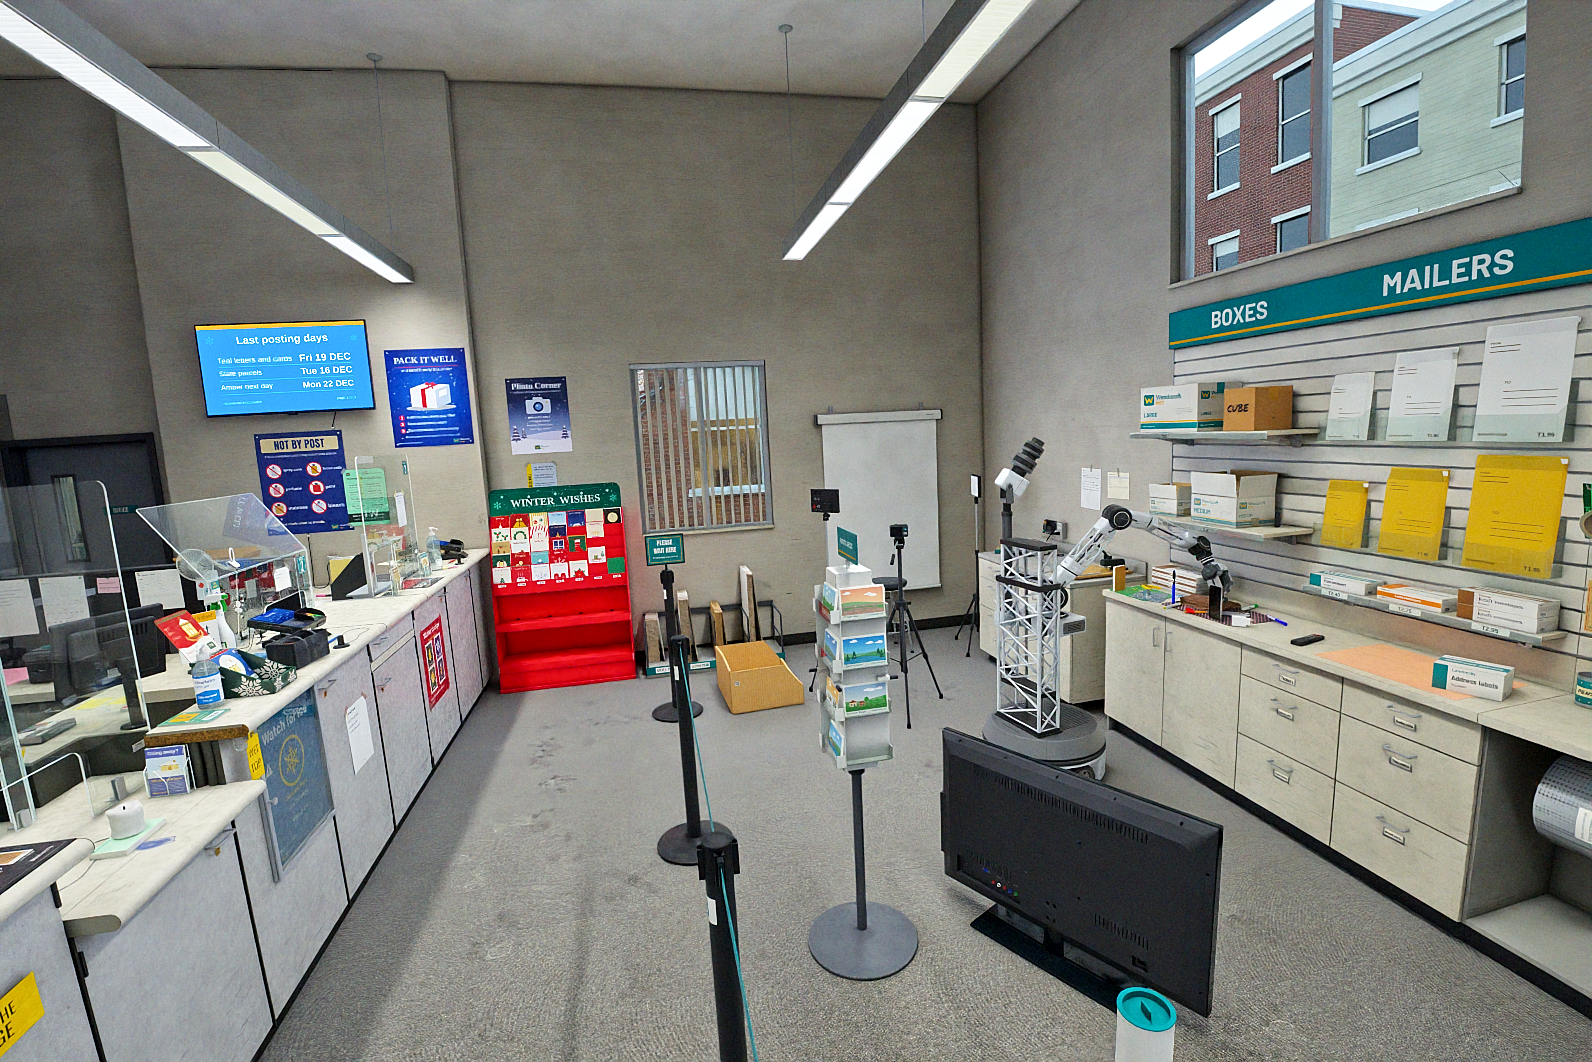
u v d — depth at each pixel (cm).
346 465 505.7
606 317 545.4
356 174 483.8
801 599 608.3
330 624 315.6
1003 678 365.3
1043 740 337.6
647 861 306.4
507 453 542.0
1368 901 253.3
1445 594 258.2
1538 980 207.7
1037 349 529.6
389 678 329.7
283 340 479.9
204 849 188.5
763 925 262.4
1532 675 234.5
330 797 262.6
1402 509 270.8
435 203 497.1
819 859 302.1
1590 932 213.0
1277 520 322.4
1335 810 268.1
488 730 457.3
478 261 520.7
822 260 576.1
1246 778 310.7
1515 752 219.2
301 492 501.1
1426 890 234.9
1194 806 325.5
